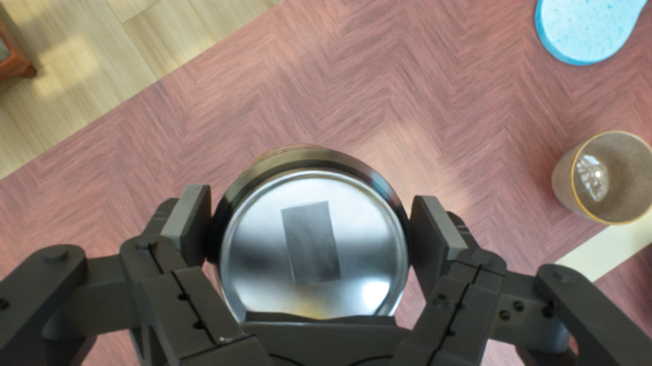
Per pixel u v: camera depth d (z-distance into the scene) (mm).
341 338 93
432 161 521
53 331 111
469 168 523
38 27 1387
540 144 528
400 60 521
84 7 1395
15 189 495
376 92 519
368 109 518
